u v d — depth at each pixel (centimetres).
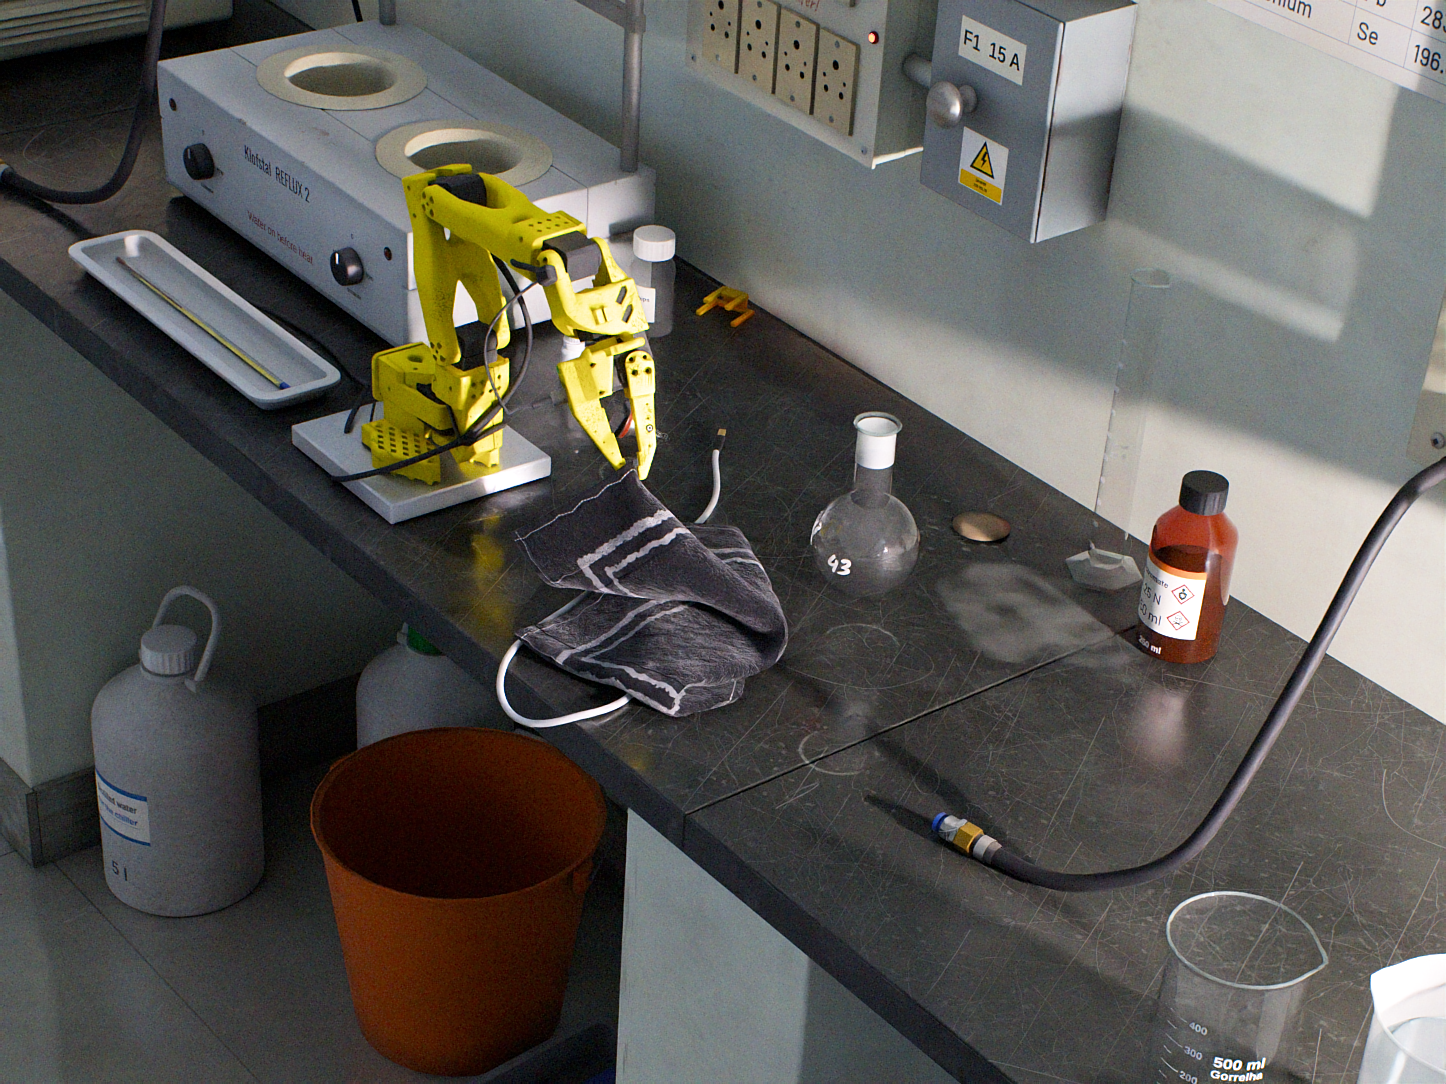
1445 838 192.4
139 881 296.6
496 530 218.0
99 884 302.9
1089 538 223.0
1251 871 187.8
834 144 228.3
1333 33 191.8
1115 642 210.4
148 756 286.6
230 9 296.3
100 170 267.3
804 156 241.8
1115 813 192.2
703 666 199.6
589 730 196.3
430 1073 280.6
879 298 239.9
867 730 198.6
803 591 213.5
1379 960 180.8
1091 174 211.3
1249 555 214.5
